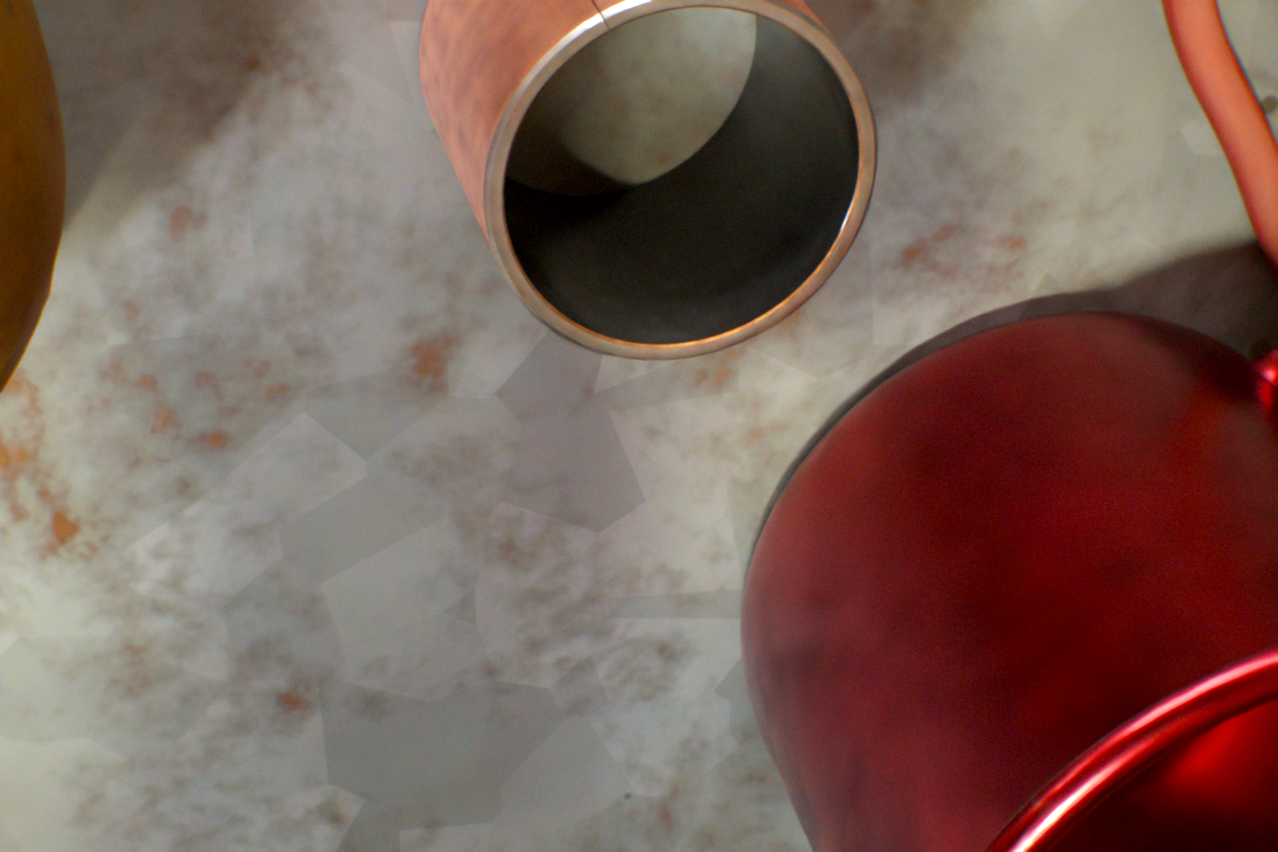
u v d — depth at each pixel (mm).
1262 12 282
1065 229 291
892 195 283
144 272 264
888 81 275
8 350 209
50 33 249
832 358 292
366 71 259
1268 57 286
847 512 280
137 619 286
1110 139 286
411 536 290
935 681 254
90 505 277
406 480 286
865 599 271
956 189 284
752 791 323
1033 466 266
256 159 261
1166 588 244
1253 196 289
